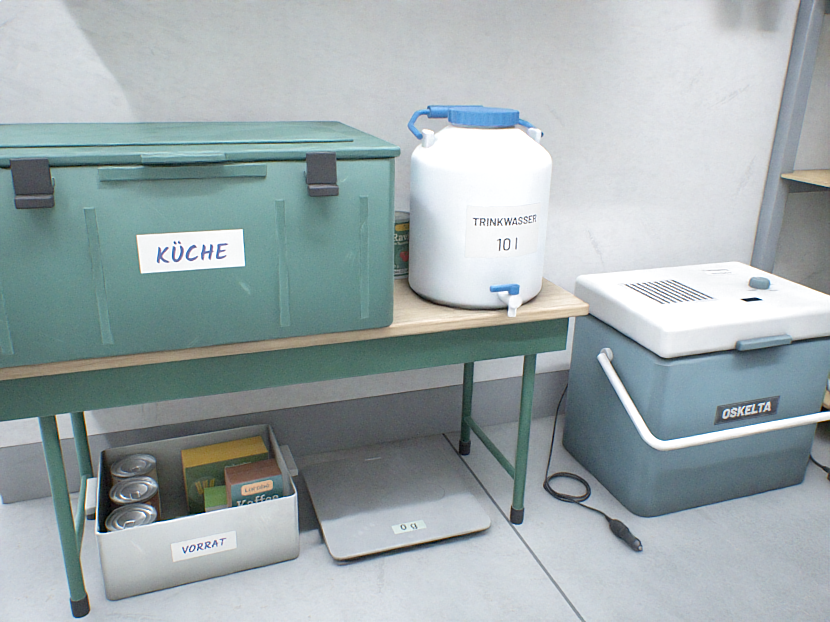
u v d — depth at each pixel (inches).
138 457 51.68
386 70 52.01
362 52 51.02
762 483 56.40
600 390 56.14
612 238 63.68
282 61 49.41
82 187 33.56
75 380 37.52
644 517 53.50
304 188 37.11
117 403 38.68
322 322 39.97
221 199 35.88
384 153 37.81
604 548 50.02
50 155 32.58
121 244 34.99
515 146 42.57
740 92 63.10
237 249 36.97
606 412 55.63
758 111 64.44
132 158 33.76
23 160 31.93
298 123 46.26
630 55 58.26
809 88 63.40
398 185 55.26
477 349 45.38
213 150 34.95
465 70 54.01
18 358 35.14
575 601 45.09
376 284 40.31
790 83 63.48
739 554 49.76
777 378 52.93
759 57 62.55
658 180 63.27
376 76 51.91
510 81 55.51
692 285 56.12
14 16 43.39
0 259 33.40
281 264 37.97
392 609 44.07
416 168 44.08
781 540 51.33
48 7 43.82
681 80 60.66
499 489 56.48
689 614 44.28
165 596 44.64
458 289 44.15
